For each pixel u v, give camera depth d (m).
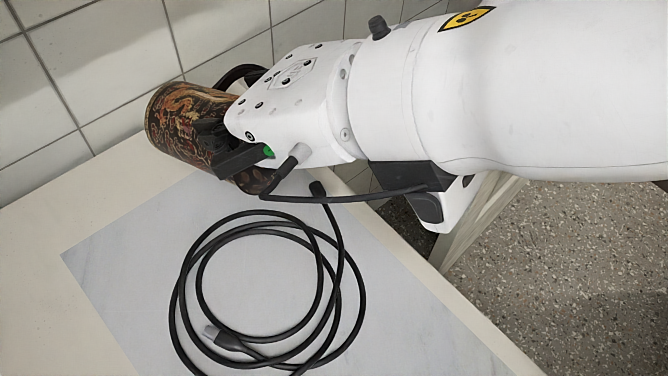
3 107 0.559
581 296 1.520
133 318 0.517
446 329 0.525
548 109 0.210
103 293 0.530
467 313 0.536
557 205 1.690
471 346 0.516
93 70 0.605
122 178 0.609
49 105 0.596
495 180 1.134
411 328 0.524
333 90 0.308
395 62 0.267
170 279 0.542
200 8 0.652
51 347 0.500
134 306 0.524
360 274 0.547
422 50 0.256
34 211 0.580
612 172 0.215
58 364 0.492
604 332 1.463
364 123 0.285
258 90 0.371
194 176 0.613
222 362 0.491
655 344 1.451
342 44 0.365
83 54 0.583
